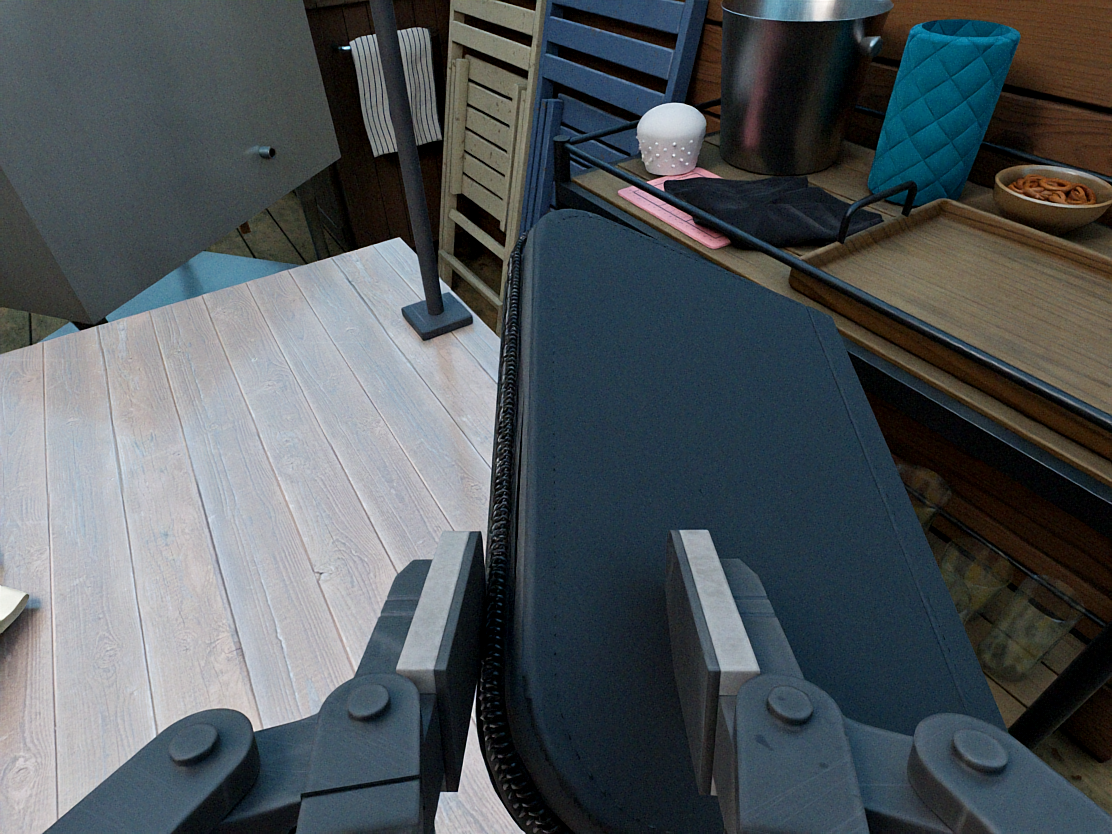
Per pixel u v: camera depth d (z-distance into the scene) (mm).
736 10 844
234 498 542
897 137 730
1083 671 493
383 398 632
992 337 557
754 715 77
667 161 833
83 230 1104
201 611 463
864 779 74
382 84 1806
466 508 523
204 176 1318
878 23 734
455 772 93
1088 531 895
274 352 697
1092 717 994
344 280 807
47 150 1027
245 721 78
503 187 1760
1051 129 759
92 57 1067
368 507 529
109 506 542
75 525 528
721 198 729
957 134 698
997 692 859
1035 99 764
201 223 1331
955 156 714
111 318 1786
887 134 743
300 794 74
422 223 648
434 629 94
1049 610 948
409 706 79
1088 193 679
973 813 65
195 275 1948
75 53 1041
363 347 697
